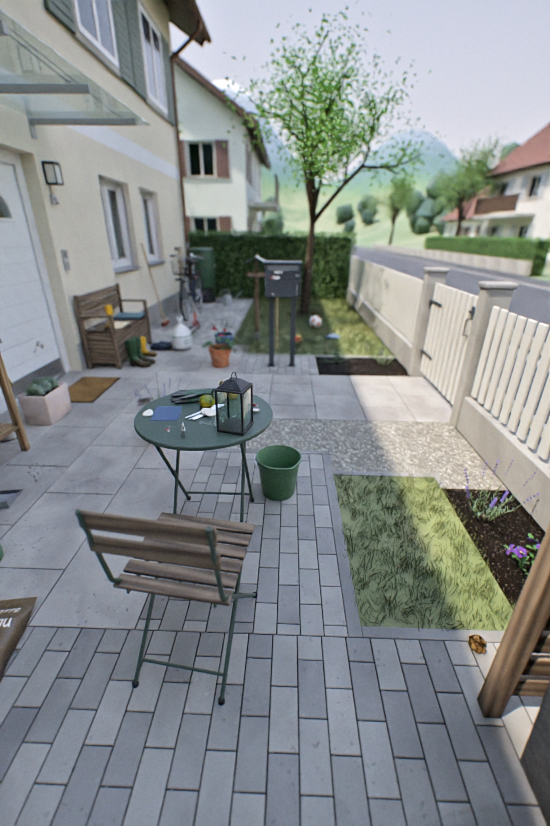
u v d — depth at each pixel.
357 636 1.580
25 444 2.856
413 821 1.084
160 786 1.147
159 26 6.894
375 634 1.588
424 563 1.941
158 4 6.819
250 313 7.887
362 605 1.704
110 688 1.391
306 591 1.778
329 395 3.937
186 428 1.720
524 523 2.188
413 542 2.072
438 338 3.882
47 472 2.630
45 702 1.348
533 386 2.328
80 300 4.350
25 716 1.308
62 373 4.408
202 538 0.999
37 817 1.084
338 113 6.462
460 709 1.342
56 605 1.697
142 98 6.189
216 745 1.240
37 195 3.760
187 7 6.782
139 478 2.578
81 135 4.421
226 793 1.134
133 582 1.262
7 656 1.468
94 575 1.847
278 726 1.290
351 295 8.930
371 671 1.455
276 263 4.126
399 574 1.876
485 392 2.907
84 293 4.562
